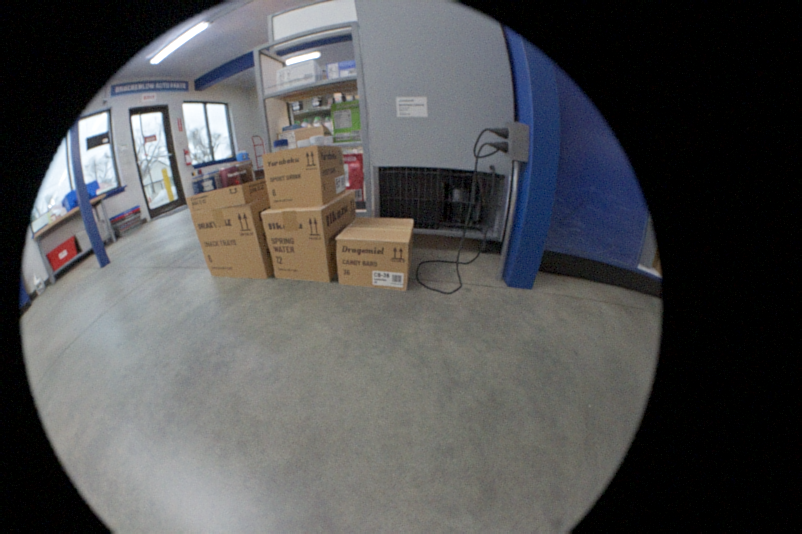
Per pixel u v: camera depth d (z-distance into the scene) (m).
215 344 0.536
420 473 0.275
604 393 0.280
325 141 0.688
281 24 0.665
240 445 0.327
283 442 0.333
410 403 0.373
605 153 0.332
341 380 0.429
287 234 0.682
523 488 0.215
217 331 0.578
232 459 0.306
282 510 0.245
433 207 0.781
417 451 0.303
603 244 0.493
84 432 0.291
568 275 0.656
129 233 2.632
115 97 1.673
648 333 0.336
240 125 4.790
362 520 0.230
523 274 0.590
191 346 0.534
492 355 0.432
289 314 0.614
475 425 0.319
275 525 0.226
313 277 0.741
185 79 2.807
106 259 1.385
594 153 0.359
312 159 0.566
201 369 0.469
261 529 0.220
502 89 0.456
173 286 0.841
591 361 0.353
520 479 0.228
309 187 0.614
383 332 0.527
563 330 0.450
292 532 0.219
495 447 0.281
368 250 0.628
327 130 0.987
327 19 0.627
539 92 0.301
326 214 0.647
